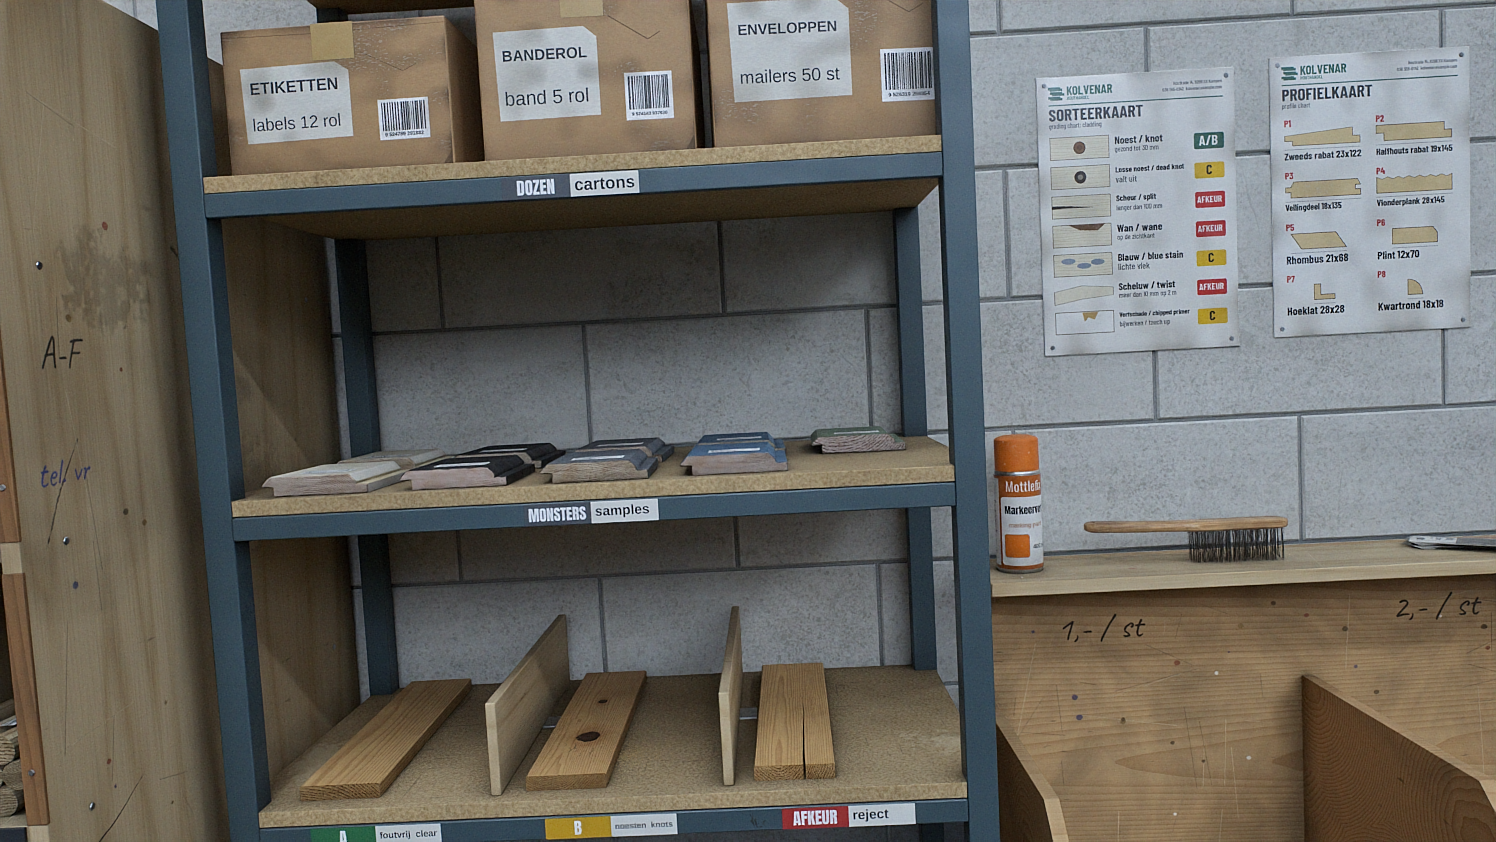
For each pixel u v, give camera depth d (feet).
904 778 3.915
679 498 3.789
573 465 3.855
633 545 5.375
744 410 5.316
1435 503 5.278
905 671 5.226
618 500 3.794
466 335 5.318
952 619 5.369
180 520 3.873
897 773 3.965
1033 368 5.272
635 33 3.813
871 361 5.289
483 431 5.350
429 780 4.140
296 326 4.908
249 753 3.891
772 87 3.802
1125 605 5.246
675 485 3.796
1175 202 5.191
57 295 3.264
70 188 3.351
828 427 5.313
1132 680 5.272
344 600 5.288
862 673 5.231
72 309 3.331
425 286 5.305
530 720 4.458
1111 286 5.226
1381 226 5.179
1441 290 5.195
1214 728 5.281
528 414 5.340
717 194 4.380
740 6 3.779
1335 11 5.129
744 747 4.315
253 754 3.899
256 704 3.940
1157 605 5.243
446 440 5.357
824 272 5.260
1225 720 5.277
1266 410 5.263
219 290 3.827
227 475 3.821
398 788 4.076
